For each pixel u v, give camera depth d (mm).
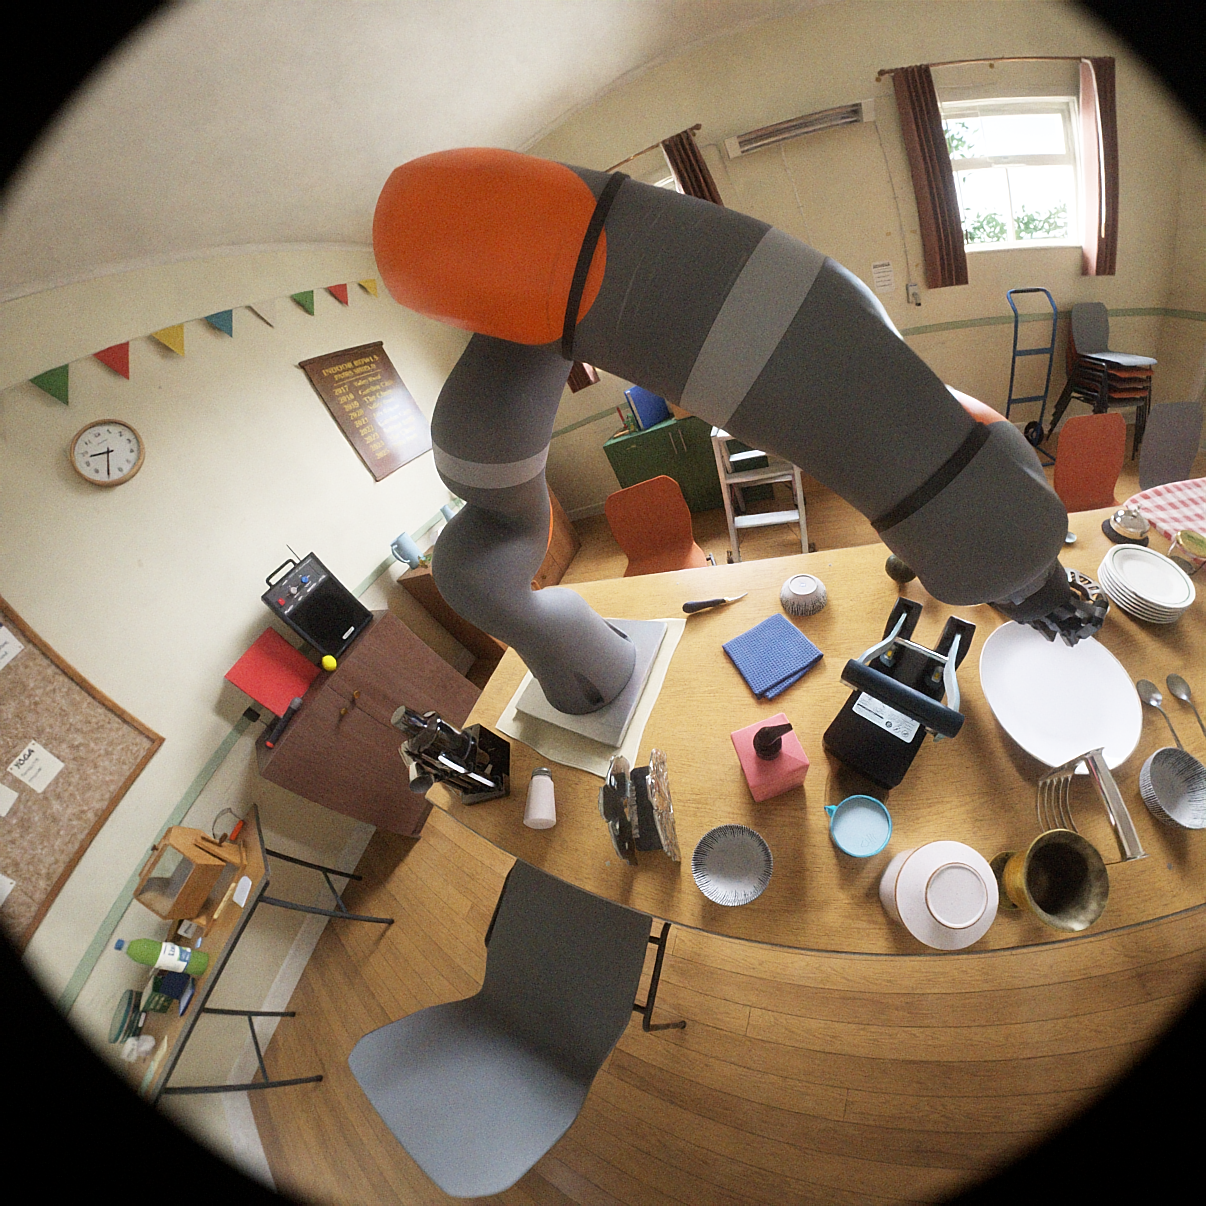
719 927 241
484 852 966
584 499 3180
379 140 636
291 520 1143
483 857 948
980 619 368
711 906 266
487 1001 301
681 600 757
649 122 957
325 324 1219
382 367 1597
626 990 308
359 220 1078
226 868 419
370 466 1553
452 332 2151
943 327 1247
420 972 552
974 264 909
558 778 503
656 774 392
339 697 958
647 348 146
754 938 217
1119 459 396
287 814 818
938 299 1161
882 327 101
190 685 628
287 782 678
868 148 736
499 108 766
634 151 1108
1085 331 667
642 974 504
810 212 1131
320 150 502
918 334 1362
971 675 321
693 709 521
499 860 926
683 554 1379
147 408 488
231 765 685
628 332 139
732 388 148
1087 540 301
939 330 1271
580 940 409
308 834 861
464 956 610
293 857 751
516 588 443
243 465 918
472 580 398
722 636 622
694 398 170
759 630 582
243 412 892
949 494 106
